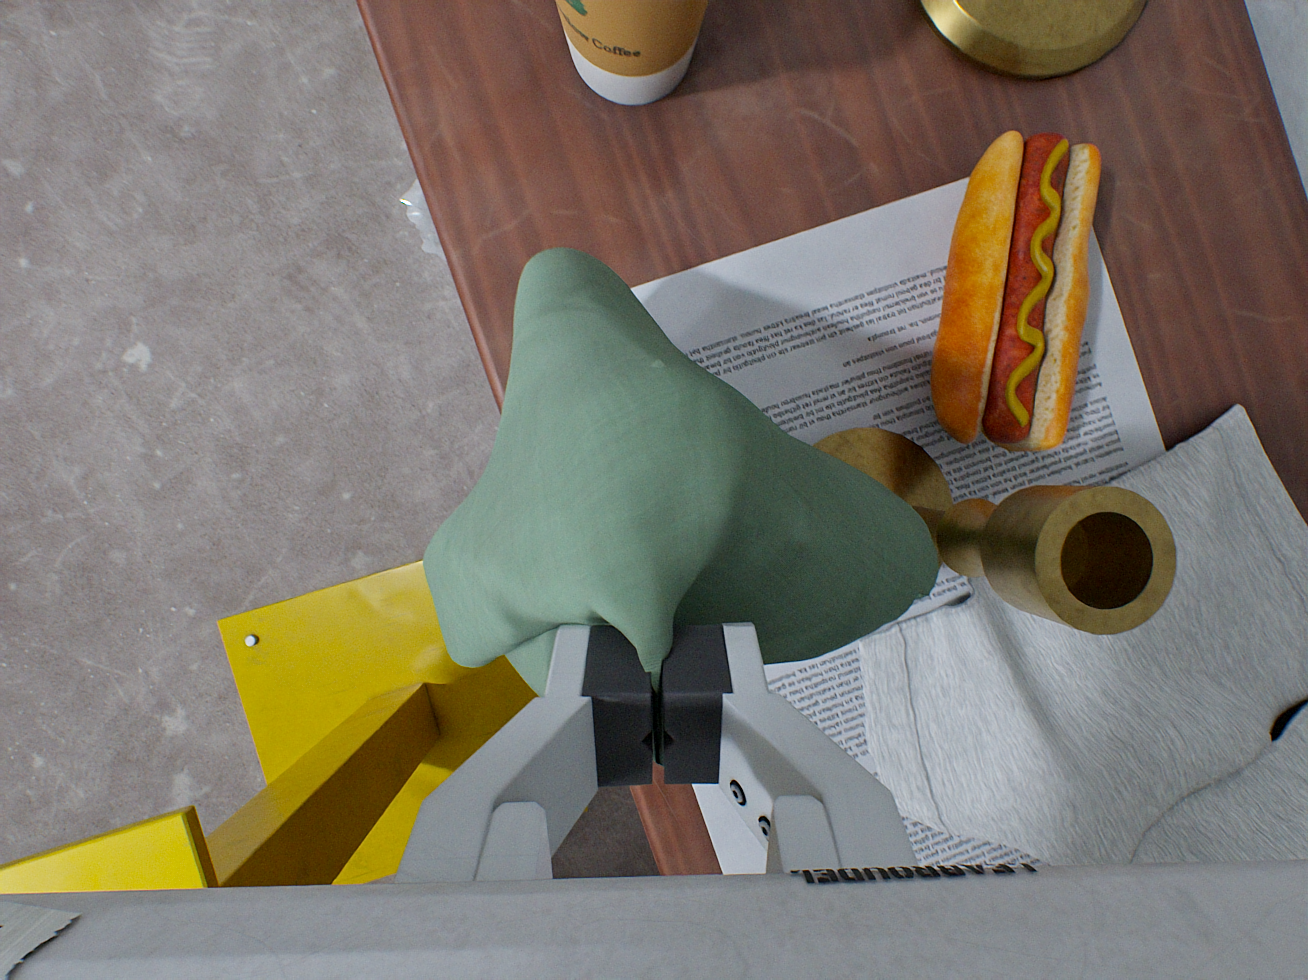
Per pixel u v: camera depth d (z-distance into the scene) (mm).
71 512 1133
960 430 308
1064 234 307
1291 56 362
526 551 119
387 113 1166
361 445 1163
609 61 297
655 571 100
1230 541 347
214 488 1148
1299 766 336
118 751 1138
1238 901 56
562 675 92
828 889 57
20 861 410
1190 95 355
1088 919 54
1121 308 353
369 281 1163
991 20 330
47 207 1130
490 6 332
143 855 411
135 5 1138
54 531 1132
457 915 55
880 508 172
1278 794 335
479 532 141
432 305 1171
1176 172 355
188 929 54
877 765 337
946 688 337
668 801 338
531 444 140
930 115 346
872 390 344
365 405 1164
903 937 53
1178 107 355
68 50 1131
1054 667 341
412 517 1169
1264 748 330
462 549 150
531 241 333
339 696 1149
